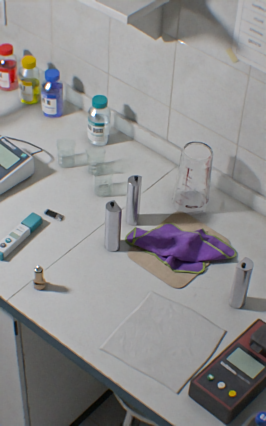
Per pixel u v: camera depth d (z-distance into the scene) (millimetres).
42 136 2248
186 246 1951
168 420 1665
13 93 2373
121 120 2247
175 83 2051
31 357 2110
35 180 2128
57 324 1818
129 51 2096
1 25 2392
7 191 2095
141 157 2209
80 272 1924
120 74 2168
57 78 2222
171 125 2146
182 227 2035
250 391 1653
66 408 2456
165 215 2065
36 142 2230
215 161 2111
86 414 2635
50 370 2237
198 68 1971
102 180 2140
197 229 2033
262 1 1733
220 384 1658
